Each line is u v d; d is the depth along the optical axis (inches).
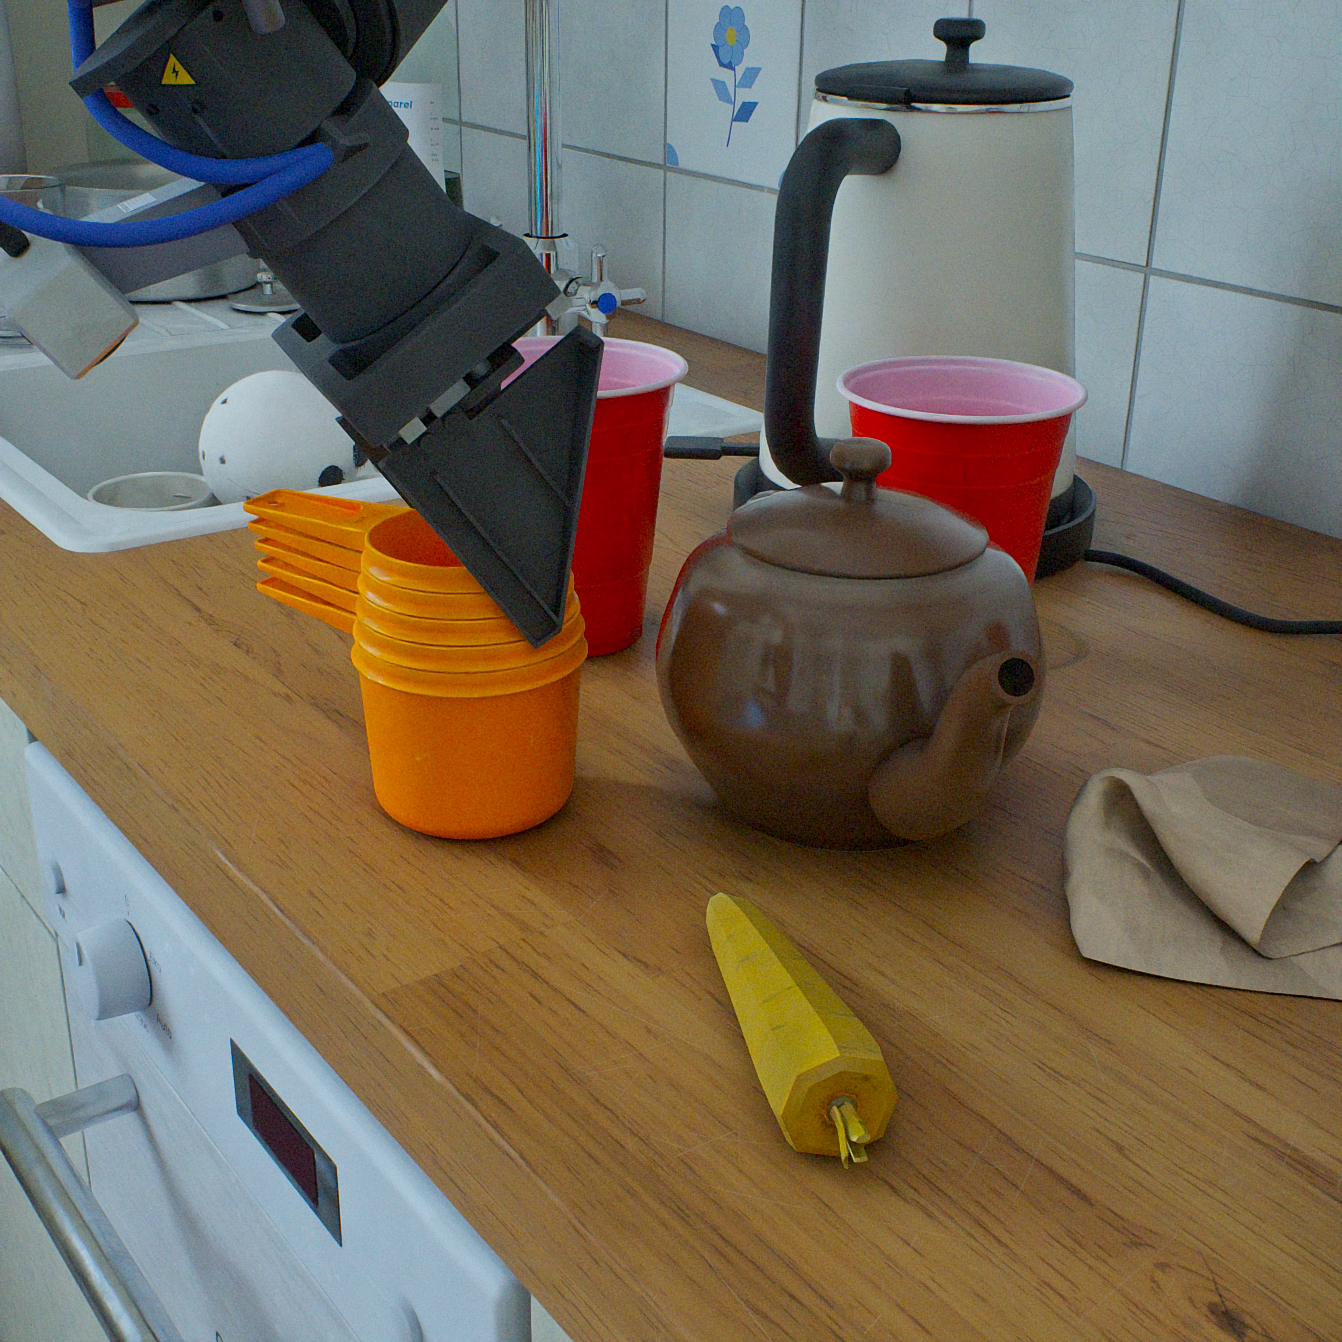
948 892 22.88
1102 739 27.12
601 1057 19.54
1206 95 36.15
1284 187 35.16
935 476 26.93
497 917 22.16
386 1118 20.67
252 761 26.01
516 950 21.48
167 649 29.77
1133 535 35.82
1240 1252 16.92
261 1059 25.55
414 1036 19.85
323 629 30.67
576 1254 17.29
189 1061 28.59
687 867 23.37
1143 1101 18.99
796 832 23.57
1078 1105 18.91
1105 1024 20.27
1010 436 26.58
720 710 22.71
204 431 44.57
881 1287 16.40
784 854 23.72
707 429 41.89
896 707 22.00
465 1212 19.35
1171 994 20.85
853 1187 17.65
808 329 30.02
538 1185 17.68
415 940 21.66
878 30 43.22
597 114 53.57
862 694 21.97
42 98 74.96
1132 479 39.27
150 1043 30.29
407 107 50.50
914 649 21.98
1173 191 37.29
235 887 23.31
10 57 69.33
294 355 22.26
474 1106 18.73
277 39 19.48
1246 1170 18.00
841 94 31.94
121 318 19.13
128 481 46.78
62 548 34.19
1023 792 25.47
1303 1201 17.60
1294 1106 18.97
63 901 33.10
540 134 45.43
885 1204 17.43
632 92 51.89
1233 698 28.58
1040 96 31.05
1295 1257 16.88
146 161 58.81
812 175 29.24
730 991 19.83
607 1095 18.93
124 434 48.84
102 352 19.19
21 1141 30.75
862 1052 17.70
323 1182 24.42
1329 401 35.36
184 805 24.75
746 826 24.42
